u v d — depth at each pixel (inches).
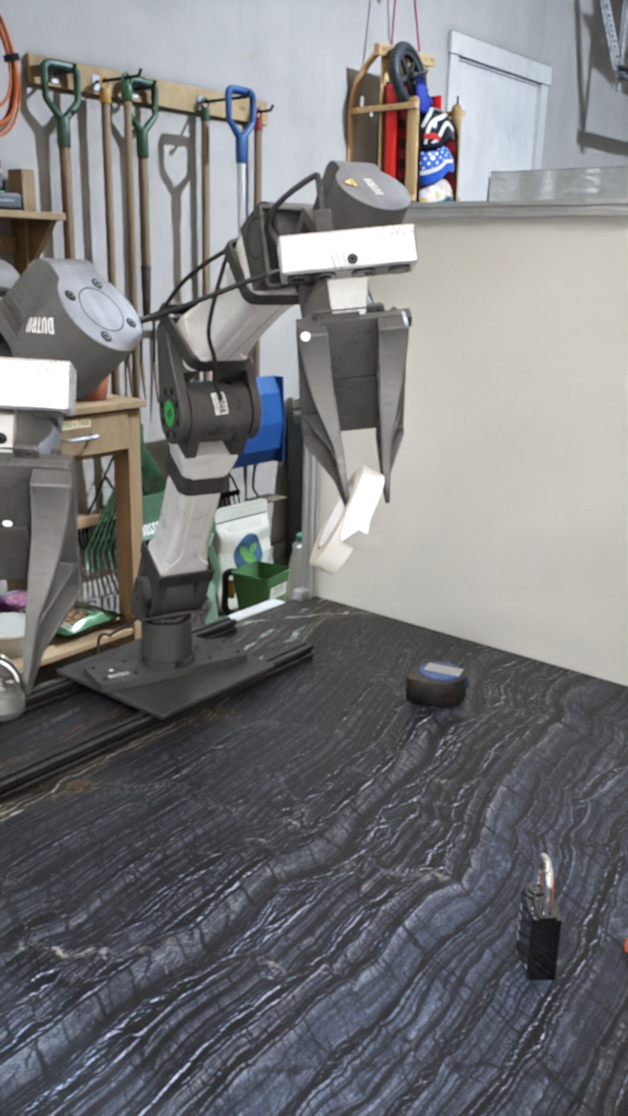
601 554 48.97
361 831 36.39
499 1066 25.84
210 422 38.18
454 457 53.21
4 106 109.43
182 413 37.46
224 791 38.91
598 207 44.68
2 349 23.26
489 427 51.43
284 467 161.15
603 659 50.17
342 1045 26.41
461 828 36.74
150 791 38.78
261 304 32.59
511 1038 26.79
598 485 48.27
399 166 152.96
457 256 50.44
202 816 37.12
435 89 172.48
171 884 33.04
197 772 40.30
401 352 25.82
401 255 24.57
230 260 32.38
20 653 104.31
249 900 32.31
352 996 28.19
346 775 40.34
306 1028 26.97
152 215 128.93
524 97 196.69
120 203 124.52
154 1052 26.03
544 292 47.86
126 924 31.01
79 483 128.56
